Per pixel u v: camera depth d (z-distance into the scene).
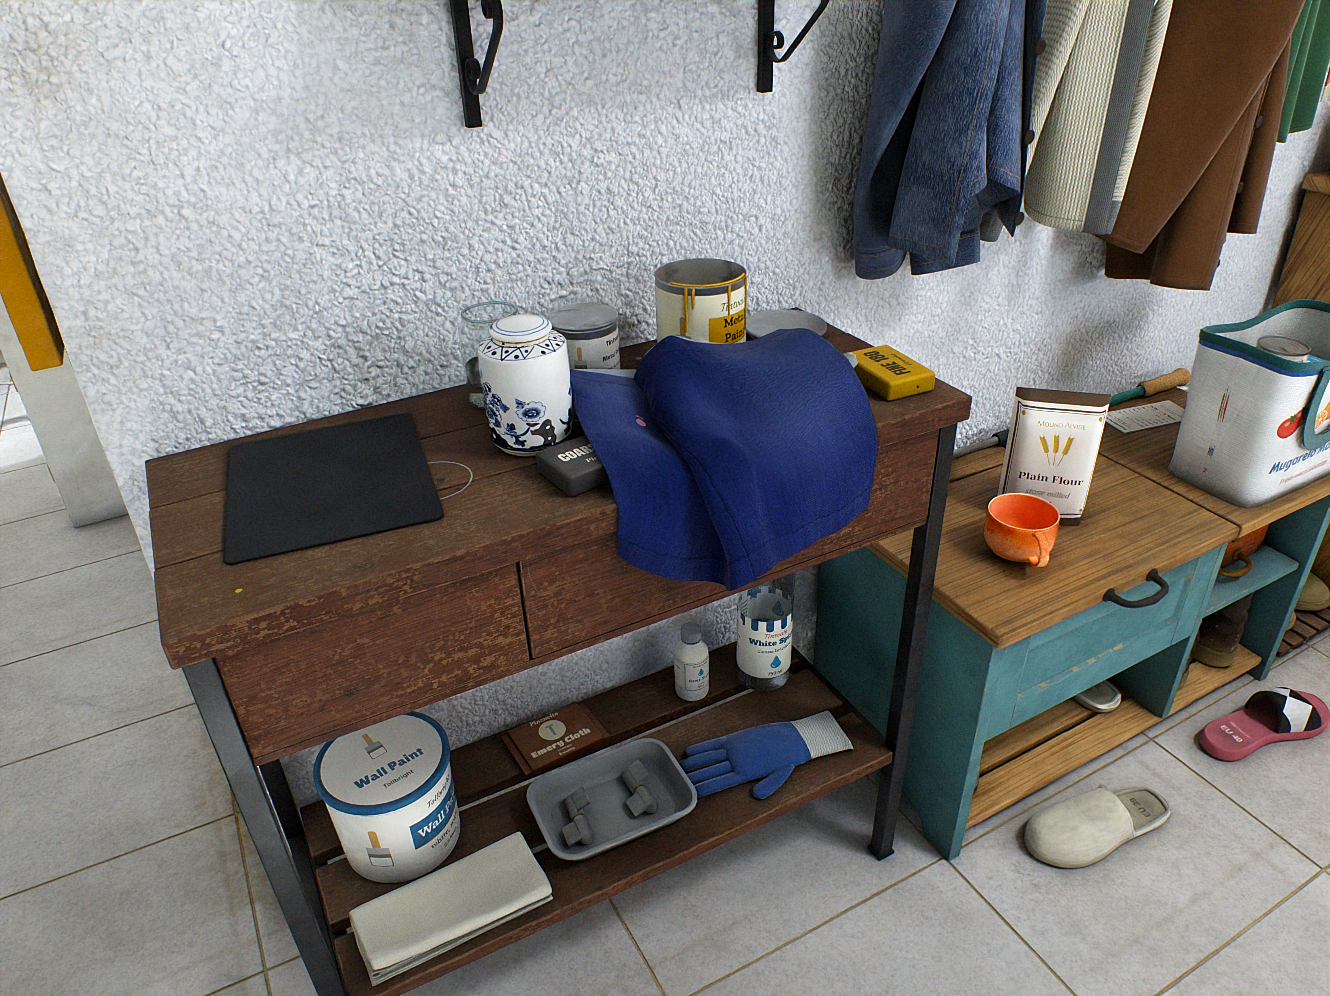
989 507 1.349
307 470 0.959
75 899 1.457
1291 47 1.493
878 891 1.441
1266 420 1.376
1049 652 1.350
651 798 1.278
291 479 0.944
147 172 0.887
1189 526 1.414
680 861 1.231
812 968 1.336
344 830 1.153
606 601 0.959
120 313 0.933
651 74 1.085
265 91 0.904
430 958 1.101
